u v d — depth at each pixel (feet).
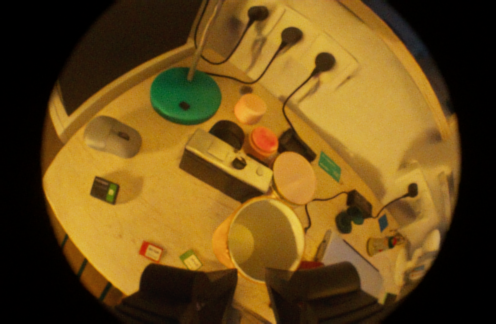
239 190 0.919
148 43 0.999
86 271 1.719
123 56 0.878
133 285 0.604
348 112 1.405
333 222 1.318
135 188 0.820
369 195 1.718
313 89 1.429
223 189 0.971
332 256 1.082
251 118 1.251
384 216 1.728
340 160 1.690
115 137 0.755
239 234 0.958
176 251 0.788
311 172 1.143
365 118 1.354
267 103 1.536
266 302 0.846
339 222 1.283
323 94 1.415
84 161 0.718
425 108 0.958
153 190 0.862
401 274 1.412
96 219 0.652
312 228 1.205
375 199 1.754
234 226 0.966
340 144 1.653
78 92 0.692
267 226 0.875
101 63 0.734
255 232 0.956
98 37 0.548
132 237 0.715
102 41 0.605
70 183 0.628
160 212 0.835
